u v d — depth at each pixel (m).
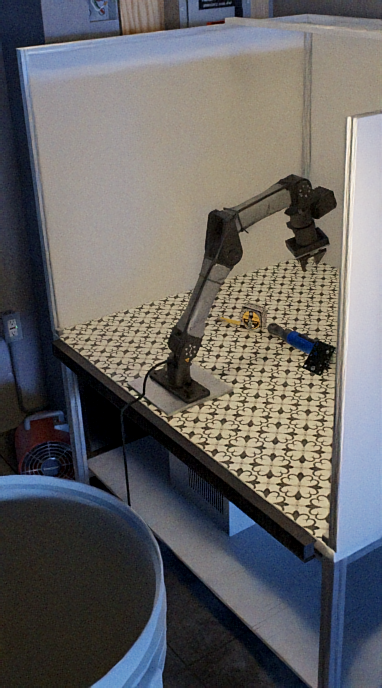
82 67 2.288
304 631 2.059
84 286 2.538
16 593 0.875
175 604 2.476
